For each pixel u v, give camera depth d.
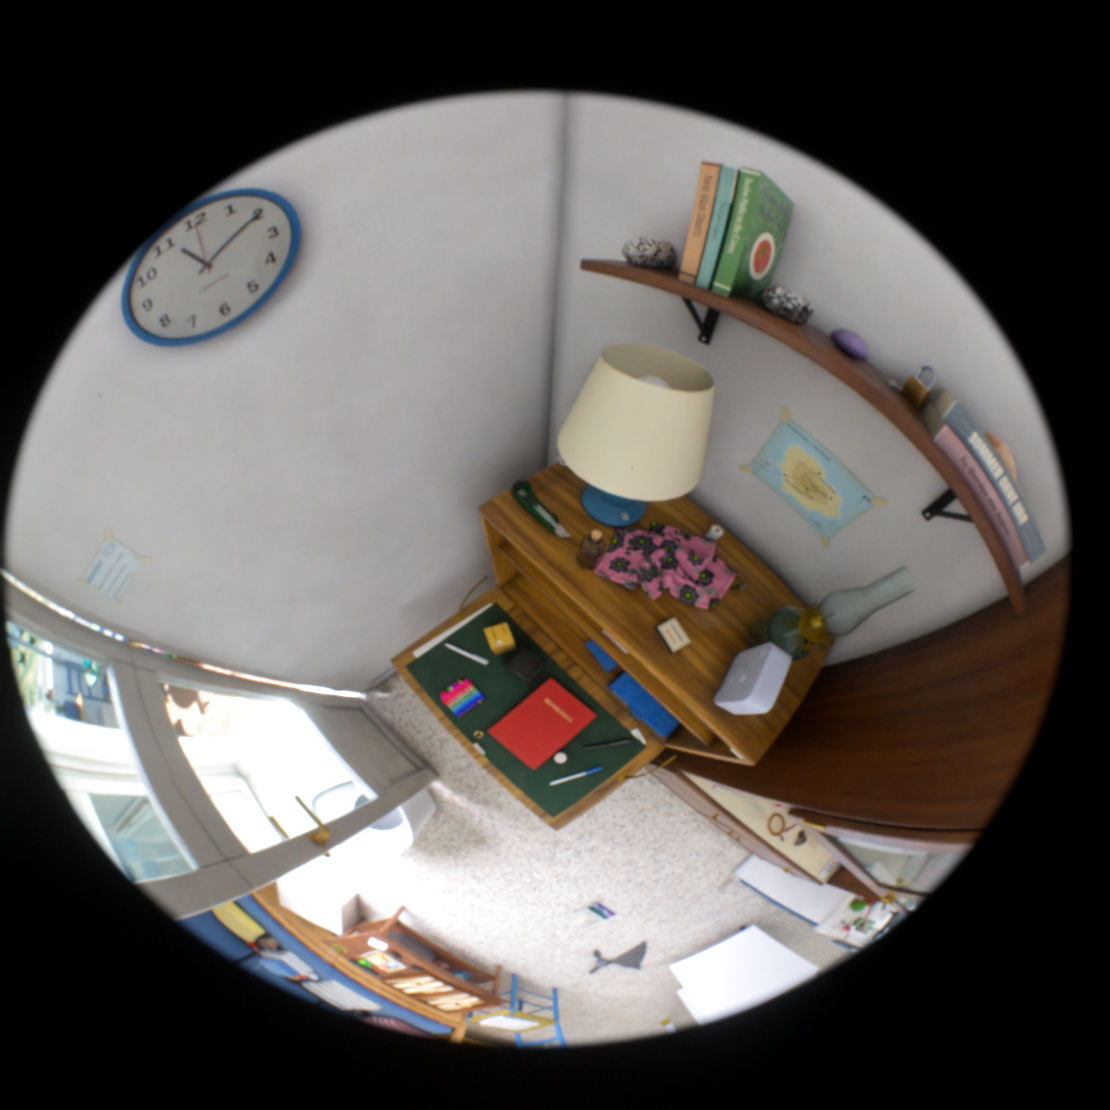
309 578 0.704
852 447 0.311
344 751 0.886
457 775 1.332
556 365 0.688
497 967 0.608
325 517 0.615
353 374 0.415
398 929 0.682
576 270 0.418
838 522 0.408
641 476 0.420
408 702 1.495
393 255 0.262
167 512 0.304
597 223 0.290
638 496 0.449
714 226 0.133
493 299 0.442
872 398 0.156
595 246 0.343
